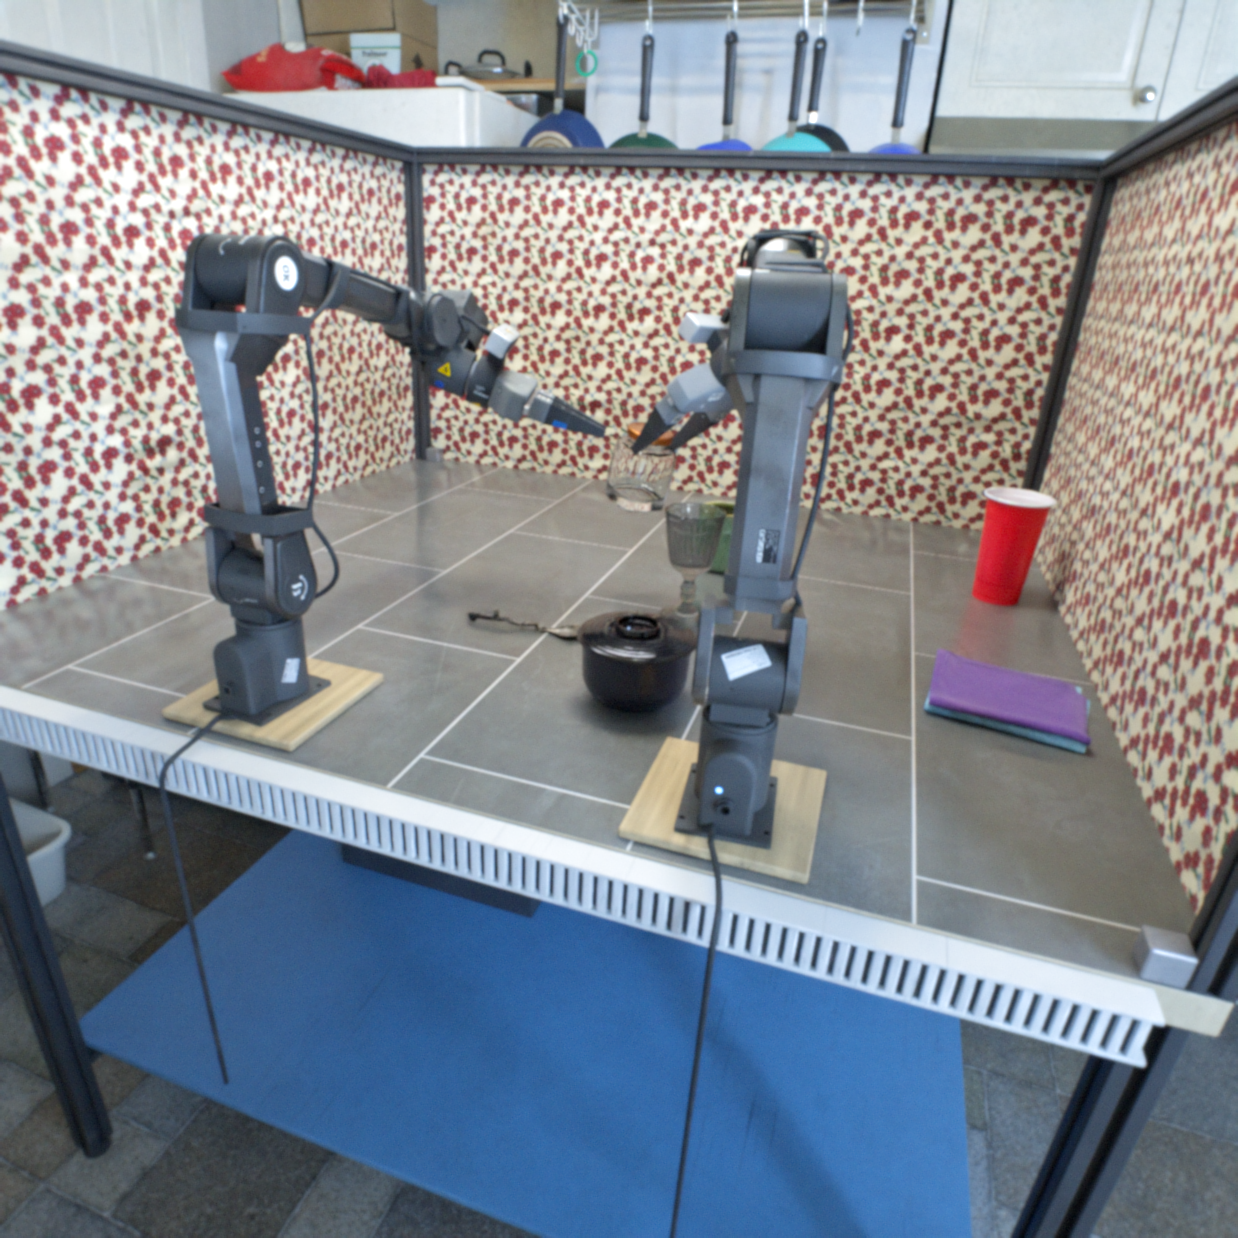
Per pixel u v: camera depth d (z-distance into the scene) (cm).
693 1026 128.0
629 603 114.4
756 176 147.8
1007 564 118.1
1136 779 79.0
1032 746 84.1
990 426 150.5
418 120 188.7
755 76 188.5
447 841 68.0
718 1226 100.6
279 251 68.4
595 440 176.3
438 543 134.1
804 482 165.3
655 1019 128.9
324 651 95.9
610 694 84.1
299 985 131.1
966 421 151.5
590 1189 104.1
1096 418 118.0
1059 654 105.9
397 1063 119.3
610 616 89.7
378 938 141.3
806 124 170.3
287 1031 123.1
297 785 72.1
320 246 146.1
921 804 73.8
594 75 199.7
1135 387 101.6
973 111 180.1
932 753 81.9
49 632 96.7
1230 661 63.9
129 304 111.6
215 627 100.4
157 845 193.6
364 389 166.0
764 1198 104.1
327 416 156.4
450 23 251.6
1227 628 65.4
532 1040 124.2
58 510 106.9
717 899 60.1
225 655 77.5
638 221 157.2
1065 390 141.9
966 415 151.1
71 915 171.7
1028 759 81.7
